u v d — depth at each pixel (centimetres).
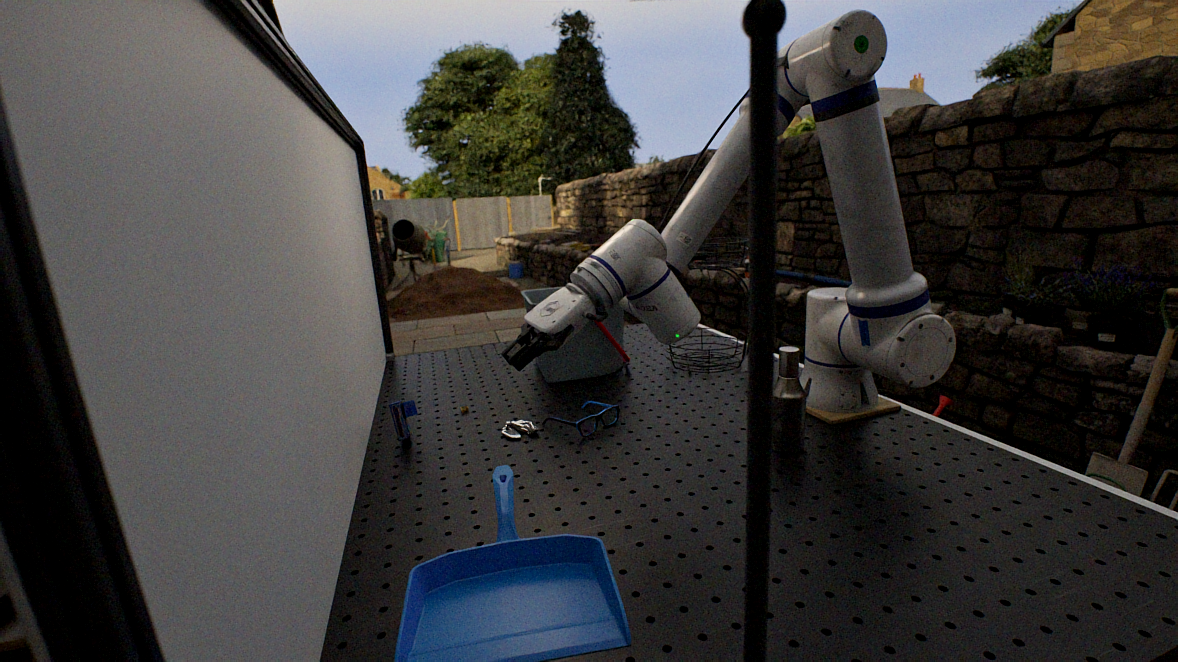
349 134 155.9
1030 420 247.9
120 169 35.5
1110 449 216.0
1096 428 220.7
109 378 31.5
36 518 22.9
